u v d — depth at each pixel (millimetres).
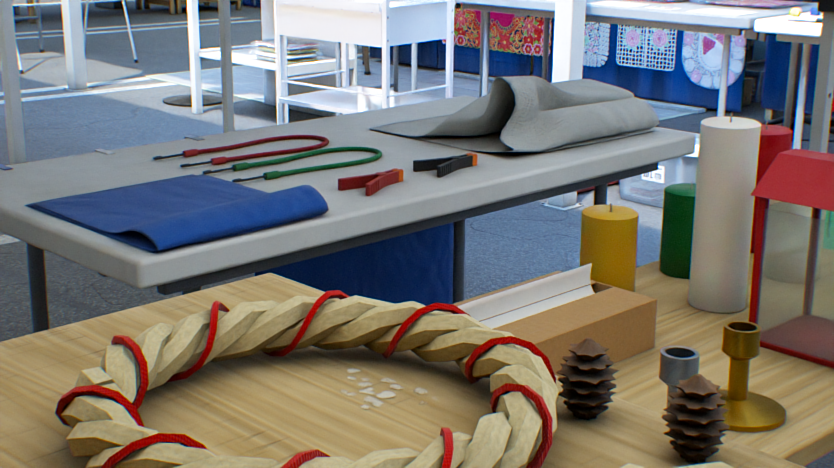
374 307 887
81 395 726
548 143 2154
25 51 8798
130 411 719
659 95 6959
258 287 1048
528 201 2089
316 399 822
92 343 921
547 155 2137
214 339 850
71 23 7116
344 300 889
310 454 644
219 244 1608
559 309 1182
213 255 1602
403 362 886
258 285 1053
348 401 819
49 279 3852
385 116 2483
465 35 7940
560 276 1222
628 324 1189
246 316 867
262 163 2029
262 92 7260
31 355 898
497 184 1964
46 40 9401
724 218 1301
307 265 2528
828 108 2451
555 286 1221
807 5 4592
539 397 718
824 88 2435
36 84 7432
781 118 5553
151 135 6019
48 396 827
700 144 1307
